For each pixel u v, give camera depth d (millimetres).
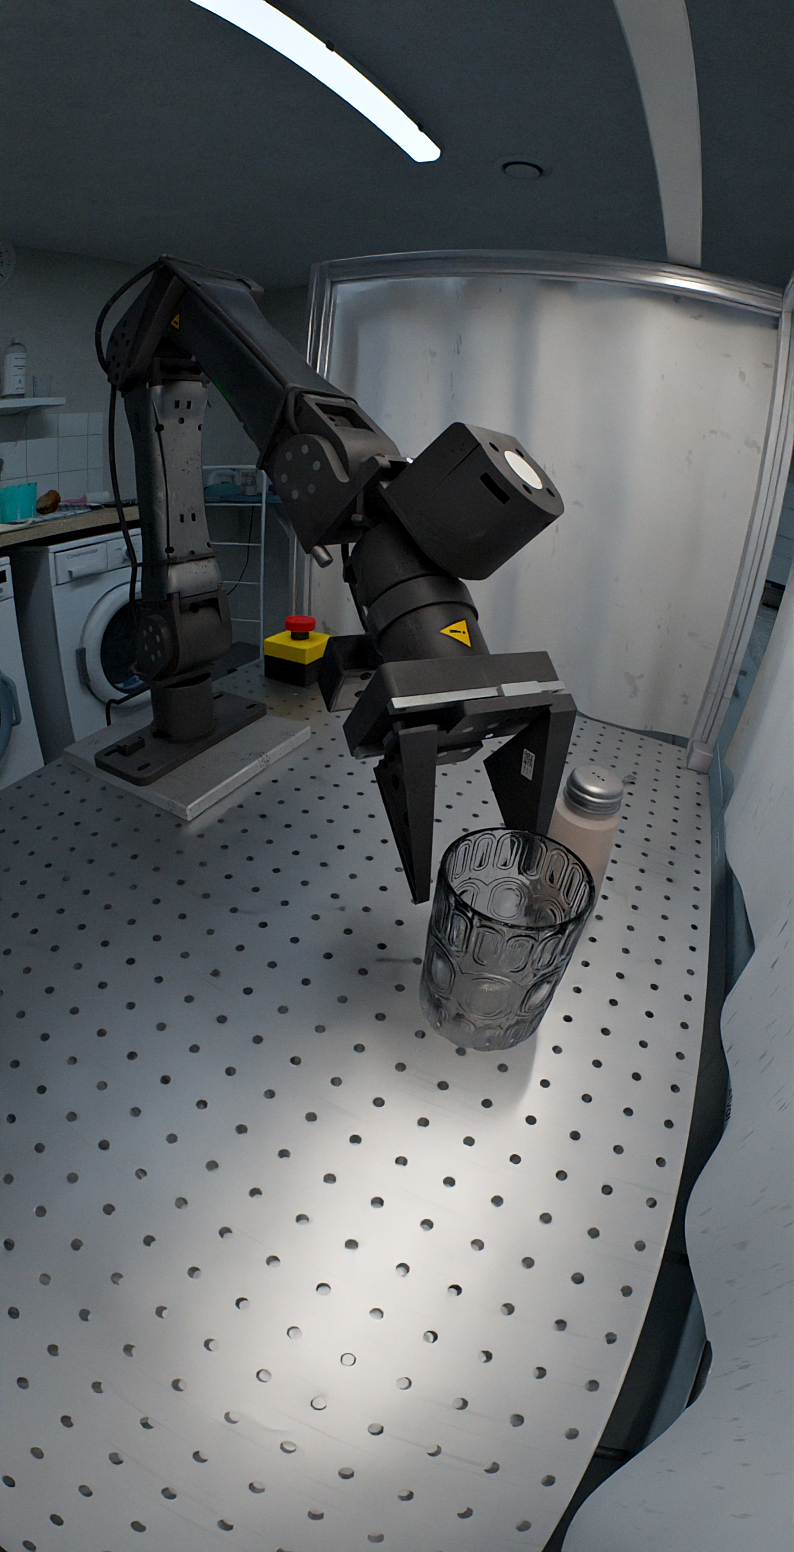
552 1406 131
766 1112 196
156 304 298
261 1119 252
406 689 258
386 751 290
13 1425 84
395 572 295
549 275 465
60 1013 284
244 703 607
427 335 586
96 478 1965
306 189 1078
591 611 677
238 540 2933
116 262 1478
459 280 529
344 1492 94
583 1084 283
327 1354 153
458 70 481
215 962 338
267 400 296
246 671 757
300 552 760
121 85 418
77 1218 185
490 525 255
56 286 1334
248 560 2965
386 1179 231
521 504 243
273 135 749
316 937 367
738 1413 88
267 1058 285
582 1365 147
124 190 917
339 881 417
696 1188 218
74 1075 252
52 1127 222
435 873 435
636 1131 256
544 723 290
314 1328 163
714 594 606
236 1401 127
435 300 559
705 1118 407
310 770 548
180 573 434
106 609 1626
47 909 352
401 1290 182
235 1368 141
